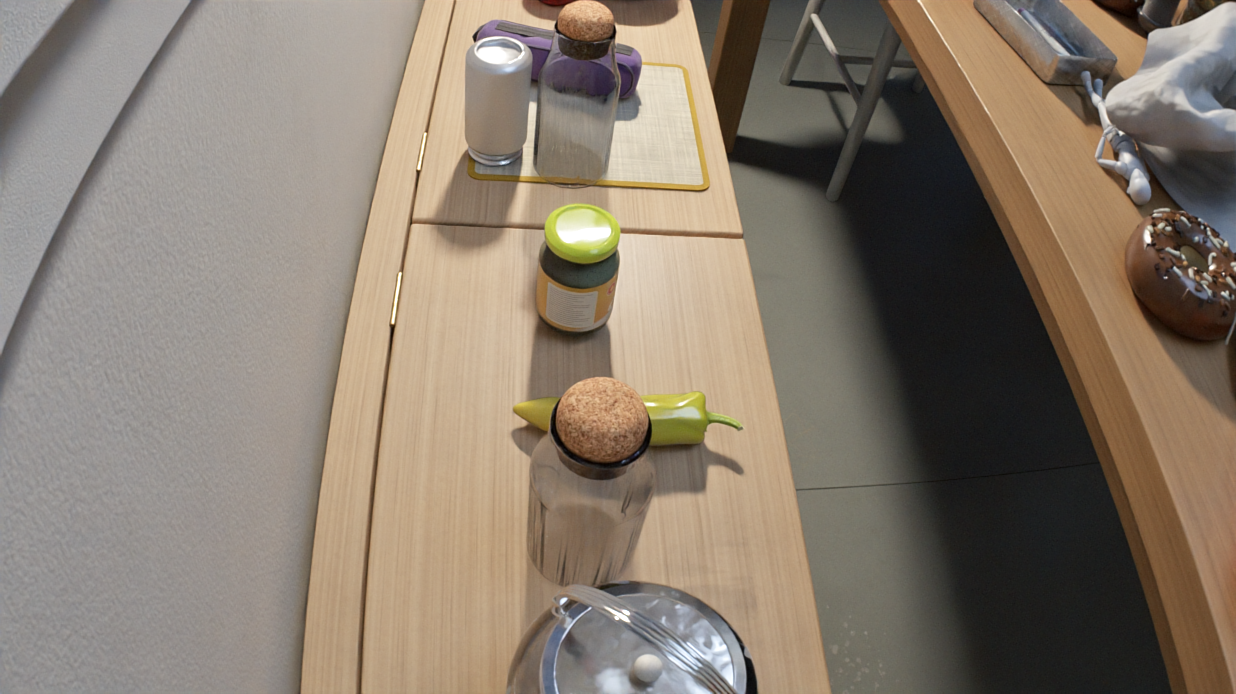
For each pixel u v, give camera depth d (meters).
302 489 0.605
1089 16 0.698
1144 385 0.376
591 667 0.407
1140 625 1.021
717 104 1.594
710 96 1.023
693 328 0.760
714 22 2.053
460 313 0.733
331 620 0.514
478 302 0.745
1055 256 0.450
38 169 0.205
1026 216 0.484
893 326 1.411
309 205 0.631
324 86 0.654
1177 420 0.361
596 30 0.752
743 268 0.822
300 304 0.612
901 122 1.863
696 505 0.631
